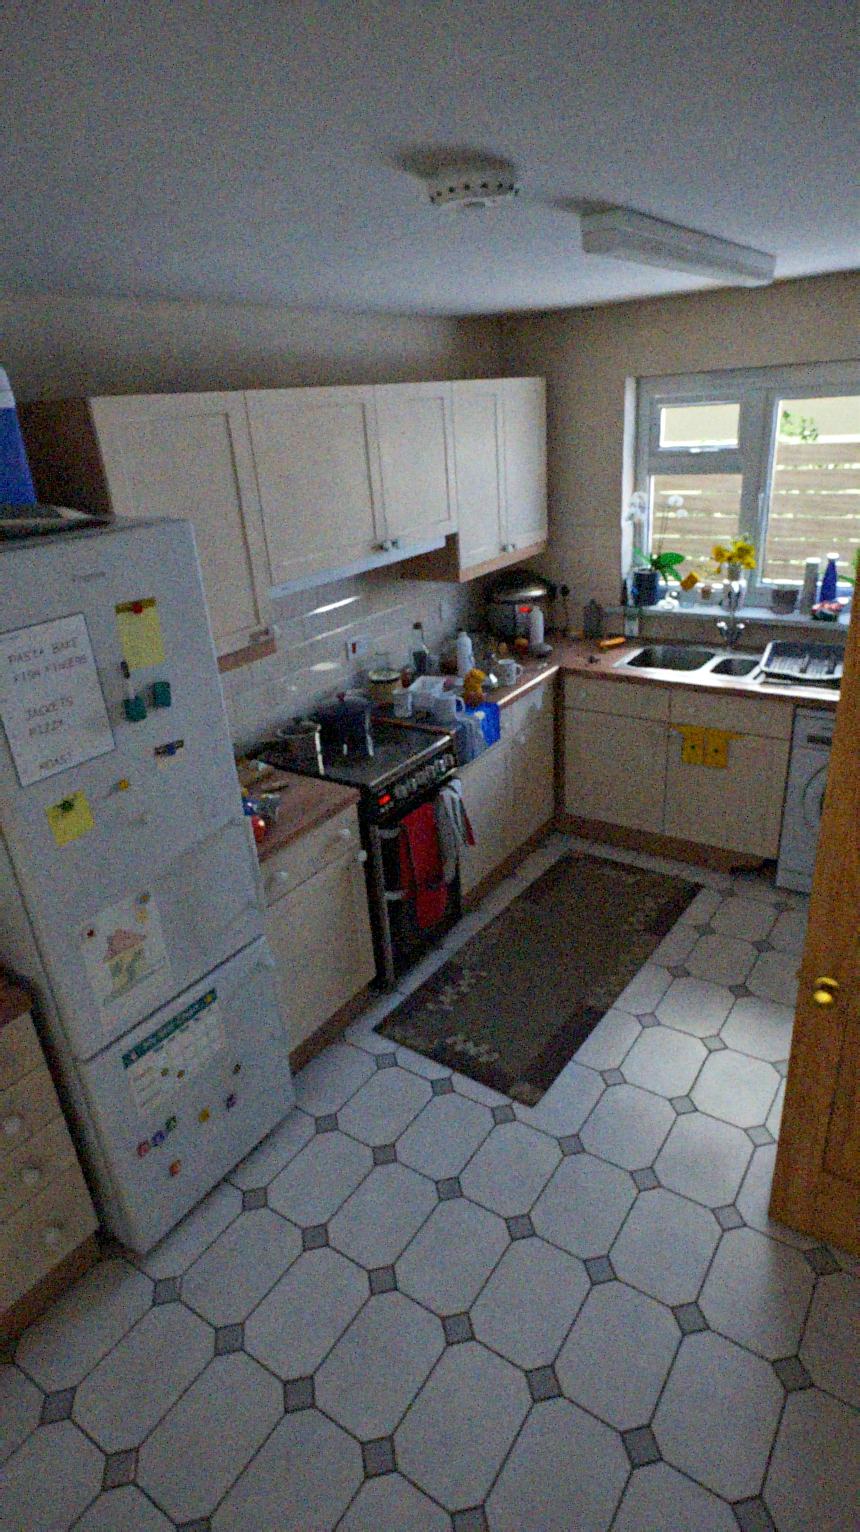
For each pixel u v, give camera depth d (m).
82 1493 1.774
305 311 2.966
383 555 3.116
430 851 3.030
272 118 1.024
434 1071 2.803
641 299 3.521
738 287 3.352
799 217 1.944
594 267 2.483
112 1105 2.031
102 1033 1.967
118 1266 2.238
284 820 2.564
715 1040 2.847
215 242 1.724
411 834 2.884
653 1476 1.731
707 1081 2.684
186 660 1.974
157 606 1.880
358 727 3.172
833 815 1.728
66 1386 1.971
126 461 2.142
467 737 3.230
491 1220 2.284
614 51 0.900
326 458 2.739
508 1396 1.884
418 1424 1.846
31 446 2.221
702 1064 2.754
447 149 1.202
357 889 2.859
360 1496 1.733
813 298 3.257
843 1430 1.784
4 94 0.896
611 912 3.570
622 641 4.029
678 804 3.759
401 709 3.314
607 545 4.086
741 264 2.336
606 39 0.867
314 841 2.622
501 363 4.053
